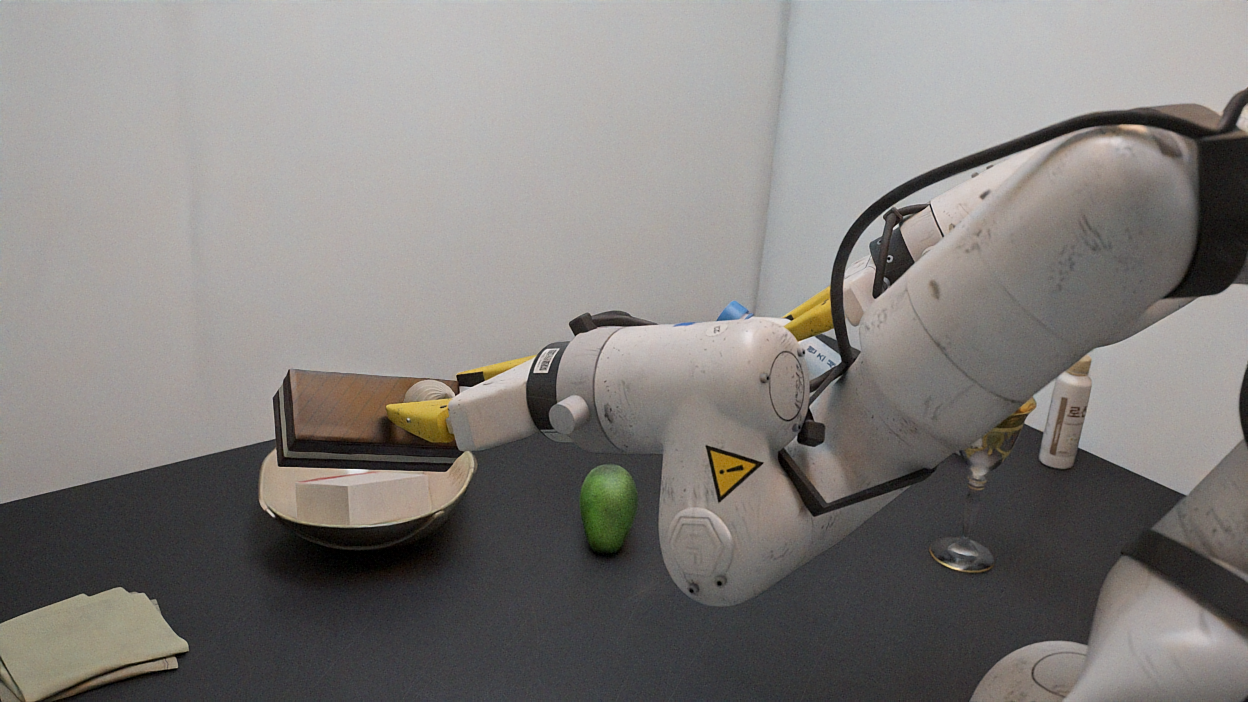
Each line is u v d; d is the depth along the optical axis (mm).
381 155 1640
